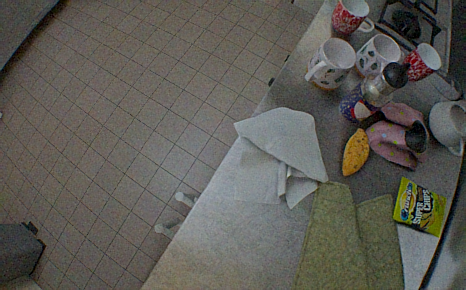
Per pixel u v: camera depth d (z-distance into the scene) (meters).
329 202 0.487
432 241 0.472
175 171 1.296
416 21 0.641
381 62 0.492
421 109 0.558
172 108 1.383
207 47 1.489
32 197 1.222
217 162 1.315
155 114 1.371
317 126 0.535
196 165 1.308
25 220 1.184
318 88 0.558
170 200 1.258
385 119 0.525
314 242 0.468
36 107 1.366
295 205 0.492
